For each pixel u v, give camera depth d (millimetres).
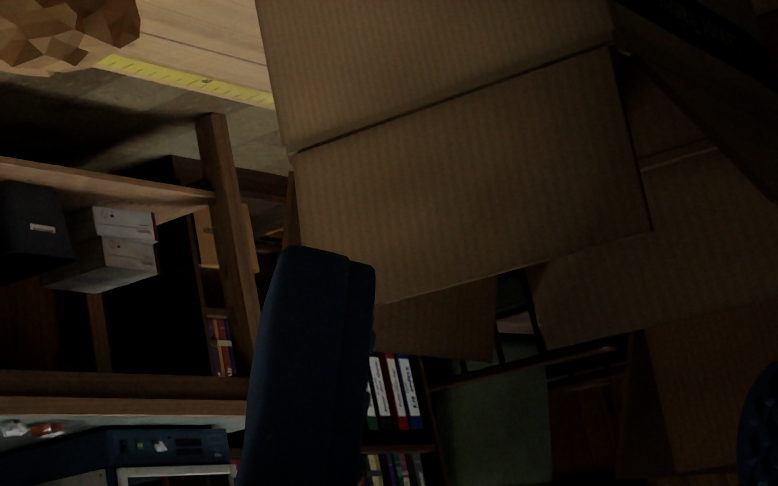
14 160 3144
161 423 3216
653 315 694
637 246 703
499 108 544
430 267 541
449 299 702
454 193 545
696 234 686
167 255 3902
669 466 844
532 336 4910
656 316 693
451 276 535
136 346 3923
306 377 160
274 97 615
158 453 3187
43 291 3866
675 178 696
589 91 522
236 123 3774
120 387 3112
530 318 4320
